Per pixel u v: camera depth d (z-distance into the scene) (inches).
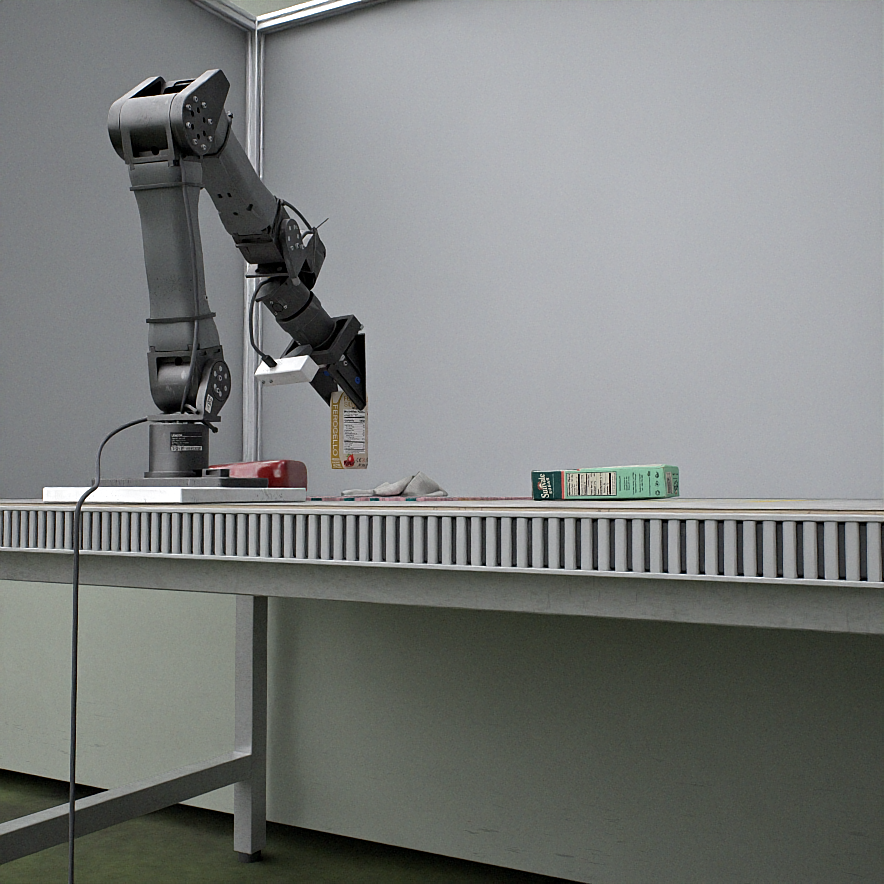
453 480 80.97
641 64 74.74
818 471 67.61
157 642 97.38
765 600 28.31
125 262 79.35
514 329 78.89
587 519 29.26
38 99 72.93
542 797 77.82
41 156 73.03
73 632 37.73
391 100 85.29
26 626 106.27
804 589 27.82
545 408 77.36
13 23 71.32
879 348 66.09
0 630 108.18
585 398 75.82
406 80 84.64
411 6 84.69
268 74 91.86
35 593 105.81
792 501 50.25
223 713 93.15
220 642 93.66
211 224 87.49
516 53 79.77
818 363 67.88
